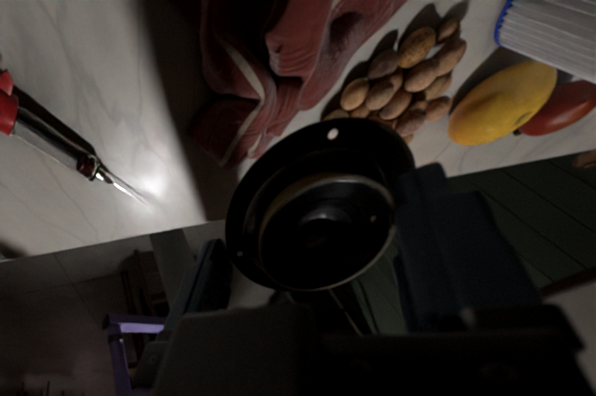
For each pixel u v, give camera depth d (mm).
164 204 356
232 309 53
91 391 4920
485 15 242
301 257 114
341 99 273
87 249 1533
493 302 51
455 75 285
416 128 284
